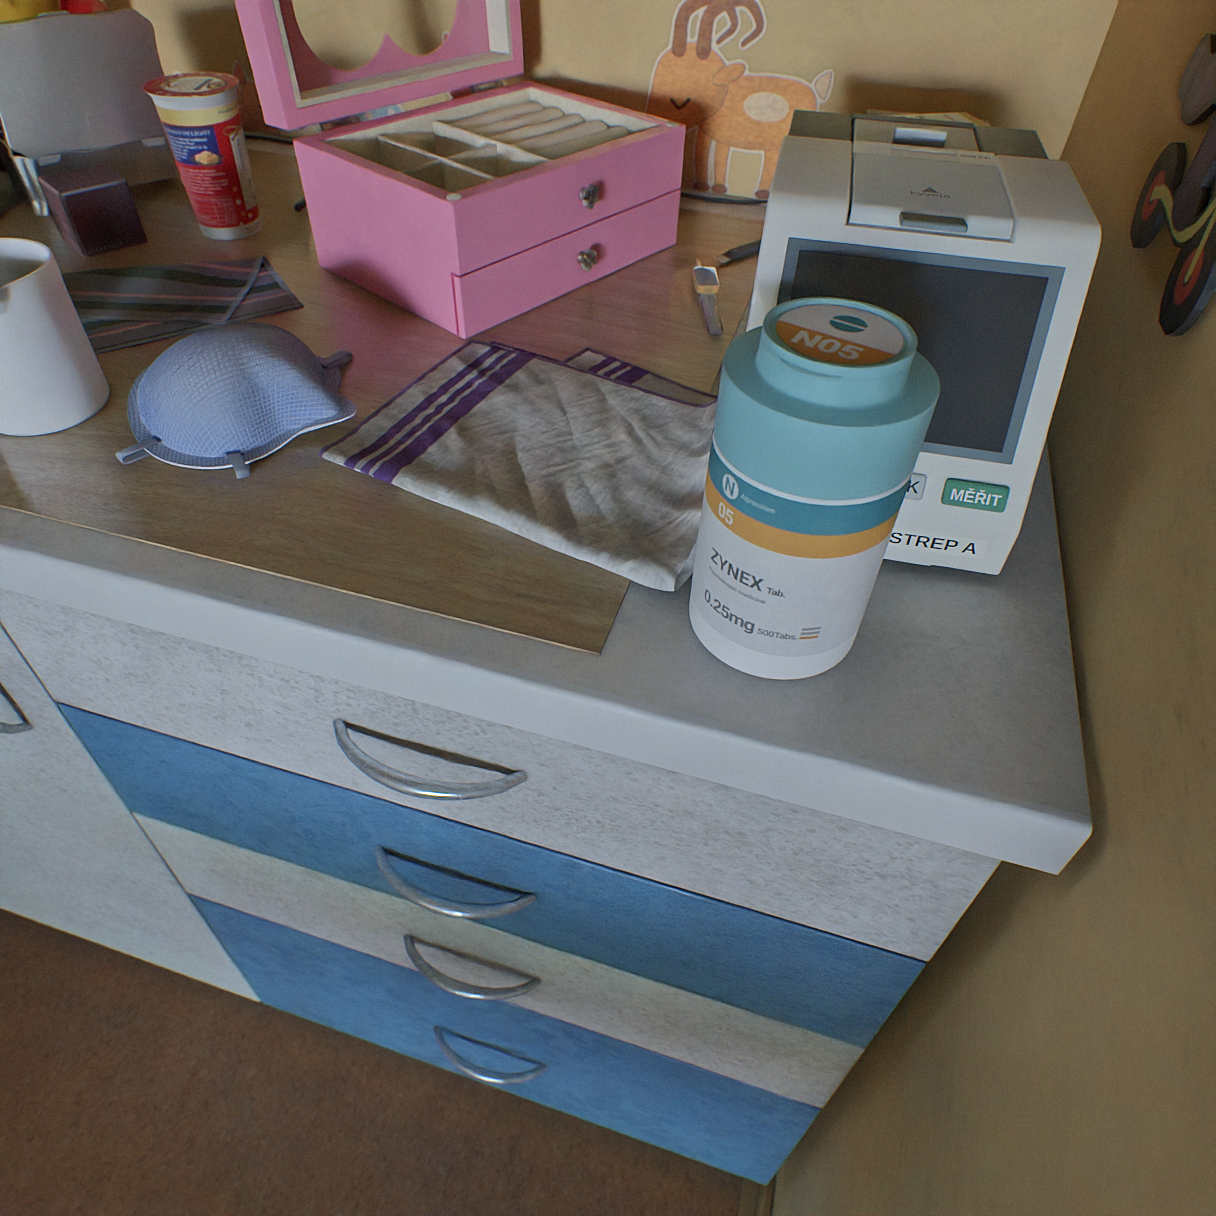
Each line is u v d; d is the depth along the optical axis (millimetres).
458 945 676
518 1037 788
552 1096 888
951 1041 460
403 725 473
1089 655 394
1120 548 387
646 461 492
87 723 601
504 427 514
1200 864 265
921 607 420
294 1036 1074
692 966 571
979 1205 372
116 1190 955
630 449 500
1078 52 665
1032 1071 350
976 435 398
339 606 411
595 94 790
